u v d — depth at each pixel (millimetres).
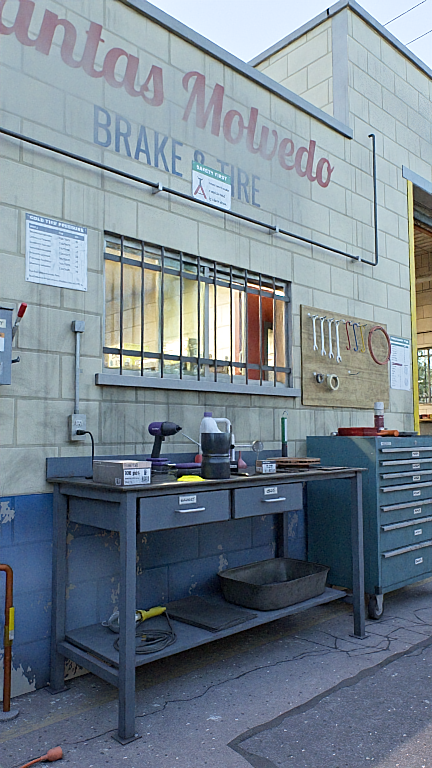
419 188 4948
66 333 2561
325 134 4022
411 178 4832
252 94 3515
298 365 3671
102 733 2033
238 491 2437
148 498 2117
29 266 2454
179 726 2079
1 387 2347
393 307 4526
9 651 2170
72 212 2616
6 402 2357
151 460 2678
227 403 3221
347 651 2785
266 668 2588
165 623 2548
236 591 2807
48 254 2518
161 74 3022
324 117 3980
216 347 3193
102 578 2618
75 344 2576
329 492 3466
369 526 3253
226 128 3337
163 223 2977
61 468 2486
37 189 2504
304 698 2294
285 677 2492
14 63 2465
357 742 1967
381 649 2809
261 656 2727
